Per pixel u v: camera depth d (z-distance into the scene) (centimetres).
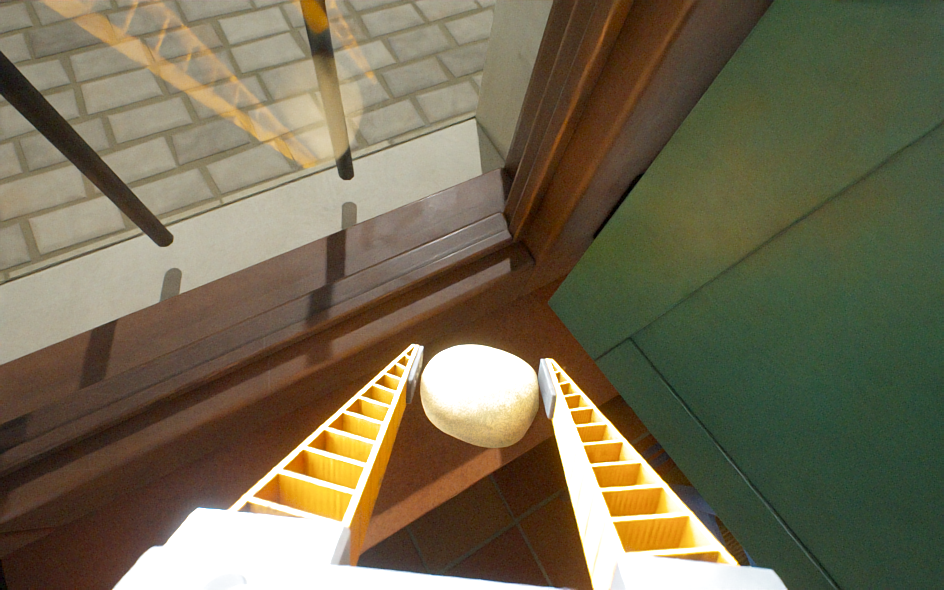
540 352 34.9
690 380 20.4
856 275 12.3
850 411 14.5
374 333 24.4
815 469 17.0
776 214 13.0
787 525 20.0
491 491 121.6
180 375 21.5
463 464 31.1
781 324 15.0
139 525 27.5
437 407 16.9
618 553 9.0
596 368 34.9
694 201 15.1
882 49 9.4
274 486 10.3
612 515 11.1
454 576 113.2
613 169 20.3
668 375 21.6
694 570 8.4
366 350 24.7
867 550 17.0
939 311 11.1
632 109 16.4
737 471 20.7
